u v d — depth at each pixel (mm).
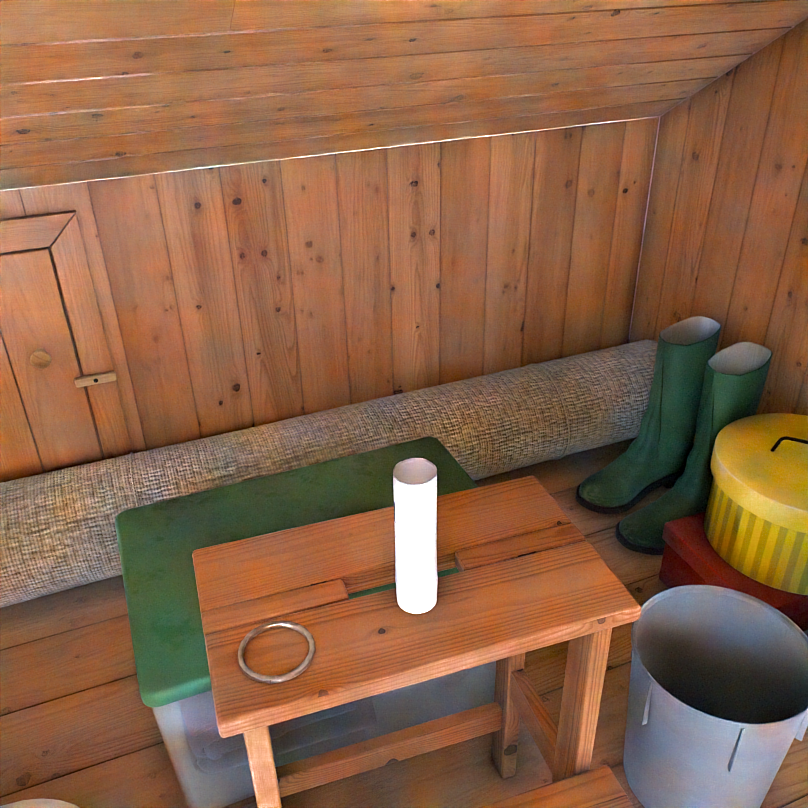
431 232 1667
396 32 1075
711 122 1614
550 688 1268
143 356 1552
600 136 1716
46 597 1471
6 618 1427
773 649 1069
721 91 1572
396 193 1595
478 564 796
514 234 1749
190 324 1558
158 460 1477
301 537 837
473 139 1605
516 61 1266
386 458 1349
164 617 1038
